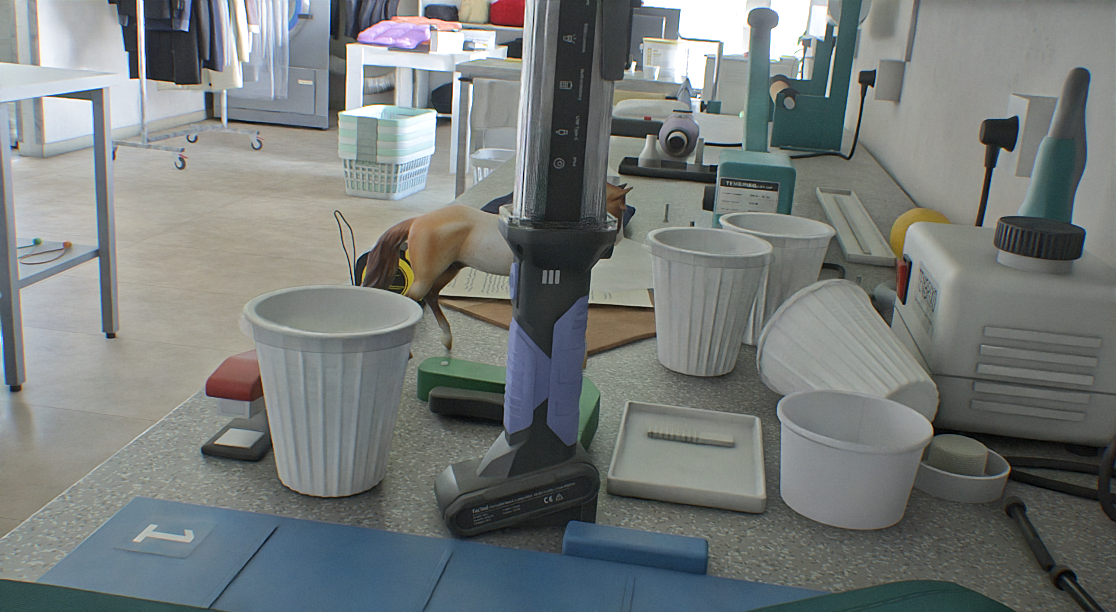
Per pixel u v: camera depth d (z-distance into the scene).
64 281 4.196
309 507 0.650
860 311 0.814
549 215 0.594
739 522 0.672
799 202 1.760
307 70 8.371
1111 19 1.034
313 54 8.334
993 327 0.789
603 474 0.724
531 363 0.616
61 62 6.686
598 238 0.597
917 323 0.878
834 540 0.658
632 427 0.798
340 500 0.662
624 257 1.311
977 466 0.732
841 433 0.743
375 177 6.108
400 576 0.574
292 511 0.644
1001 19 1.443
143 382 3.270
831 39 2.808
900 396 0.762
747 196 1.299
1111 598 0.616
